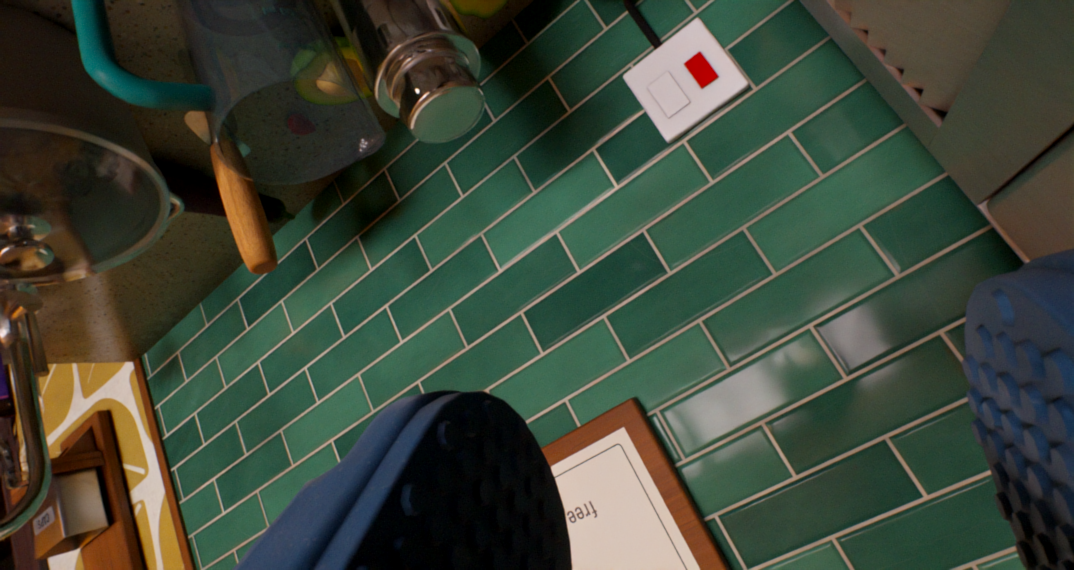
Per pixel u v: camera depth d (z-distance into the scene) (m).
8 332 0.580
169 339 0.831
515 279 0.581
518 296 0.578
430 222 0.636
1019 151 0.293
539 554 0.069
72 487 0.812
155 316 0.784
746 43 0.500
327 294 0.696
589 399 0.534
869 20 0.373
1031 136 0.275
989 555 0.394
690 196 0.510
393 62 0.366
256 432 0.730
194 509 0.771
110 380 0.909
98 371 0.927
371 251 0.671
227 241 0.717
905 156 0.439
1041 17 0.219
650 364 0.512
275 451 0.712
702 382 0.491
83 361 0.797
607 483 0.504
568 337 0.550
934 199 0.428
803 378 0.456
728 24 0.509
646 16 0.544
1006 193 0.337
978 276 0.411
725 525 0.472
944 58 0.307
